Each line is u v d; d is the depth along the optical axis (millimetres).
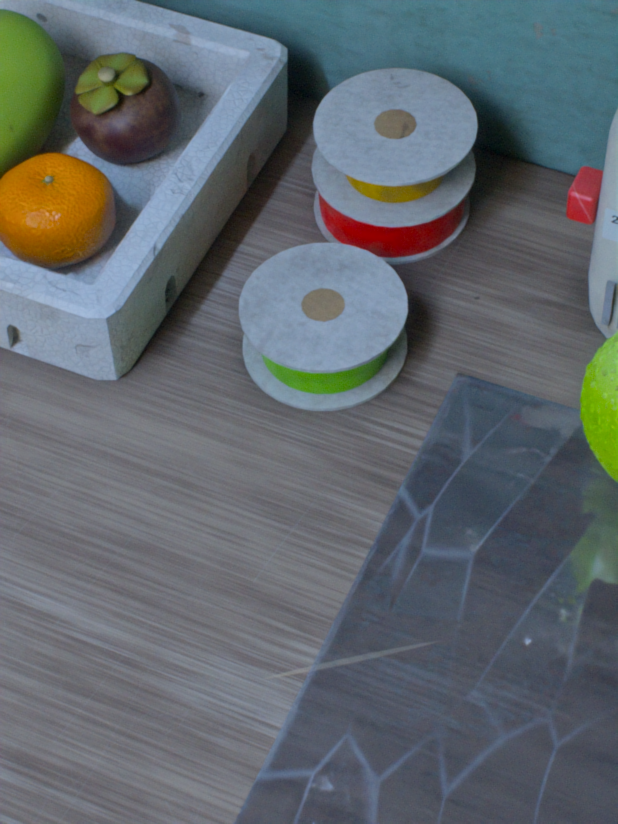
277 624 896
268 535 926
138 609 903
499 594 901
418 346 994
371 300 972
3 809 843
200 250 1028
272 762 852
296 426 966
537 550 916
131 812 840
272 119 1064
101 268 1011
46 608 905
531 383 977
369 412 969
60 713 871
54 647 892
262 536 926
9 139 1017
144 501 941
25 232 984
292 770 850
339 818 835
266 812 838
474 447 954
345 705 869
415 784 844
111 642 893
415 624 893
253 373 985
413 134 998
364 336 958
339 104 1013
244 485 945
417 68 1061
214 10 1095
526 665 878
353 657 883
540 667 877
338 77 1093
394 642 888
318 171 1026
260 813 838
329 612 899
